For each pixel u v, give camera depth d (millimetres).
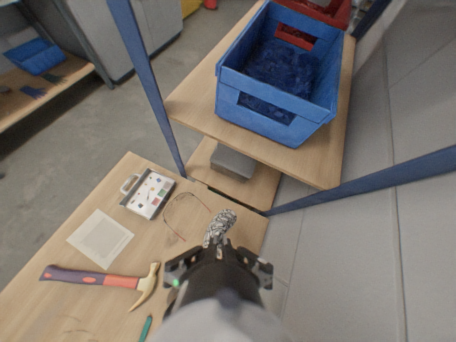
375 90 374
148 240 552
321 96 300
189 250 198
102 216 559
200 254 204
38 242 1177
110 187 604
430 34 294
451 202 166
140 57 223
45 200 1295
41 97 1400
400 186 222
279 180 735
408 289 167
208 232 329
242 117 313
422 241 173
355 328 196
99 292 476
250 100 307
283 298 349
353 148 355
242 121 322
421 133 227
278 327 79
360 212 263
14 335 415
